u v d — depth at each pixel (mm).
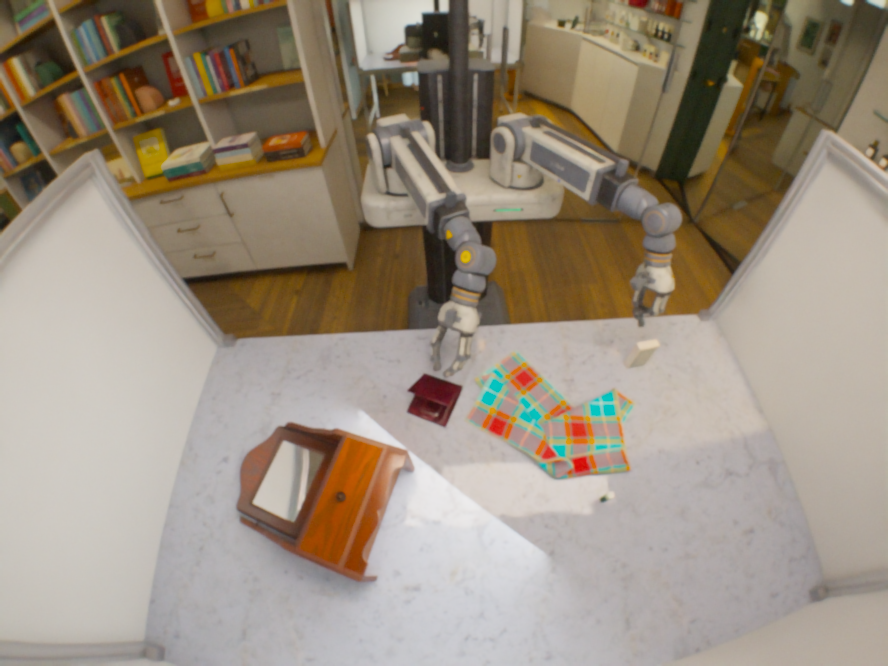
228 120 1691
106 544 461
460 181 996
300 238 1962
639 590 542
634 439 735
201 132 1767
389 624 534
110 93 1271
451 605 554
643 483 672
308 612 542
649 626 497
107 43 1078
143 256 649
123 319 590
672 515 623
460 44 755
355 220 2329
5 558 263
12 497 305
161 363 698
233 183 1639
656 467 691
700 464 683
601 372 848
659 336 907
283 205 1778
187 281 2233
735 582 517
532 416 782
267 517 619
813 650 268
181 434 741
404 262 2236
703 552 567
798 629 360
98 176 488
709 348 874
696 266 2162
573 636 505
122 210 554
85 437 469
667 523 615
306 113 1775
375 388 844
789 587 483
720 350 868
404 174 823
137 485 575
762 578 509
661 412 770
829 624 316
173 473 691
